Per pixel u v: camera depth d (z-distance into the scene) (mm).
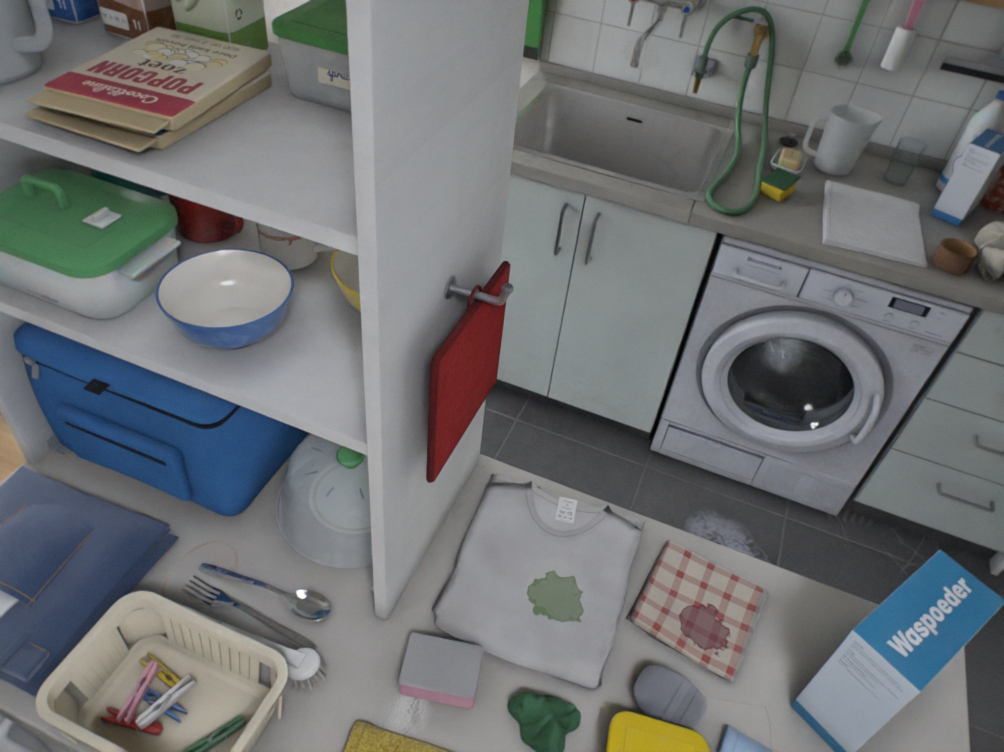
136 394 968
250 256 904
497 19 688
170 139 686
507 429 2505
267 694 922
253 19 822
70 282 846
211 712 907
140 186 1024
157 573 1036
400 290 683
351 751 882
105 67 721
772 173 1970
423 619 1023
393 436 796
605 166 2435
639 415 2383
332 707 928
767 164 2093
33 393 1100
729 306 2027
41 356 995
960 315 1795
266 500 1139
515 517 1142
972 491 2082
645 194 1911
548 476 2376
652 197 1903
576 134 2406
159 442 1023
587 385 2390
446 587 1039
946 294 1752
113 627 898
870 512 2358
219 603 1004
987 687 1995
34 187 909
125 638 937
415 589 1054
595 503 1191
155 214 894
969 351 1838
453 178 714
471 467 1196
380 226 600
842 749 930
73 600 947
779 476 2331
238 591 1028
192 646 932
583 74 2379
